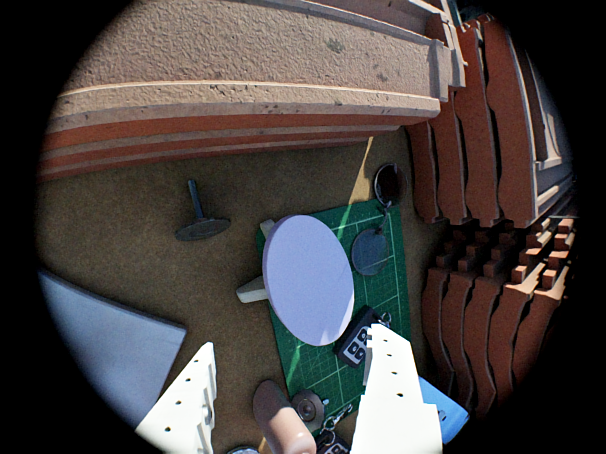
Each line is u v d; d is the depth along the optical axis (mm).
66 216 136
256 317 202
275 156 207
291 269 151
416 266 304
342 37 107
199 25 78
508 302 212
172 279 170
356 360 240
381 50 120
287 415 163
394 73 127
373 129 158
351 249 245
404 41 128
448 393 286
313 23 99
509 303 211
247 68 89
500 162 224
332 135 155
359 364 242
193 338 177
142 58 71
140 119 70
